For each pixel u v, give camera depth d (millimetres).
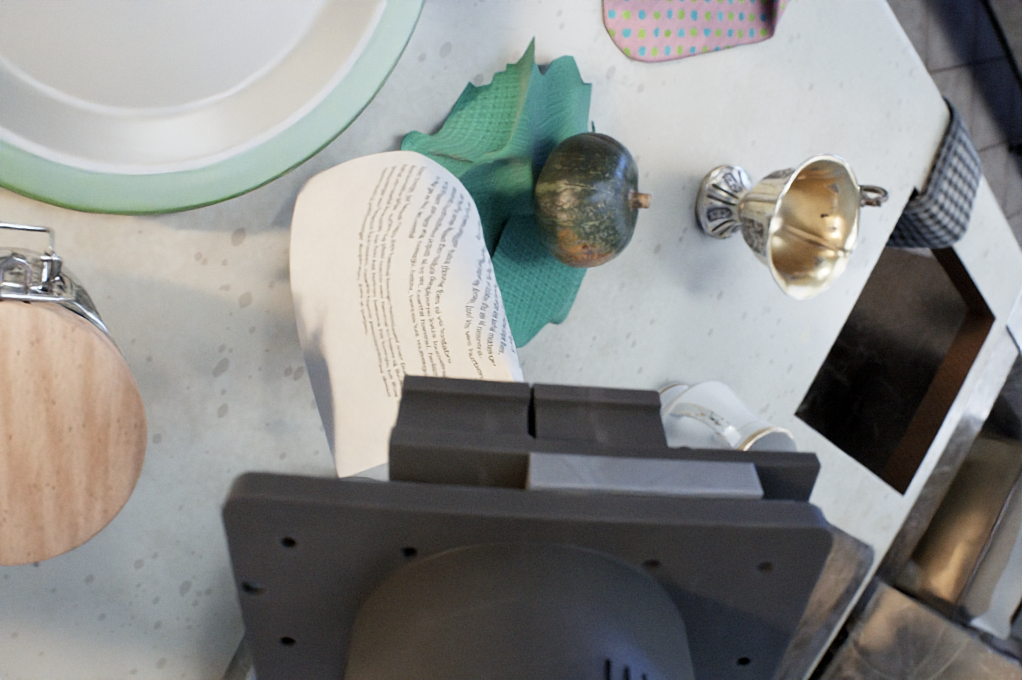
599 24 465
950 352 915
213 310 394
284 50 364
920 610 866
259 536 128
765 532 129
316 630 141
